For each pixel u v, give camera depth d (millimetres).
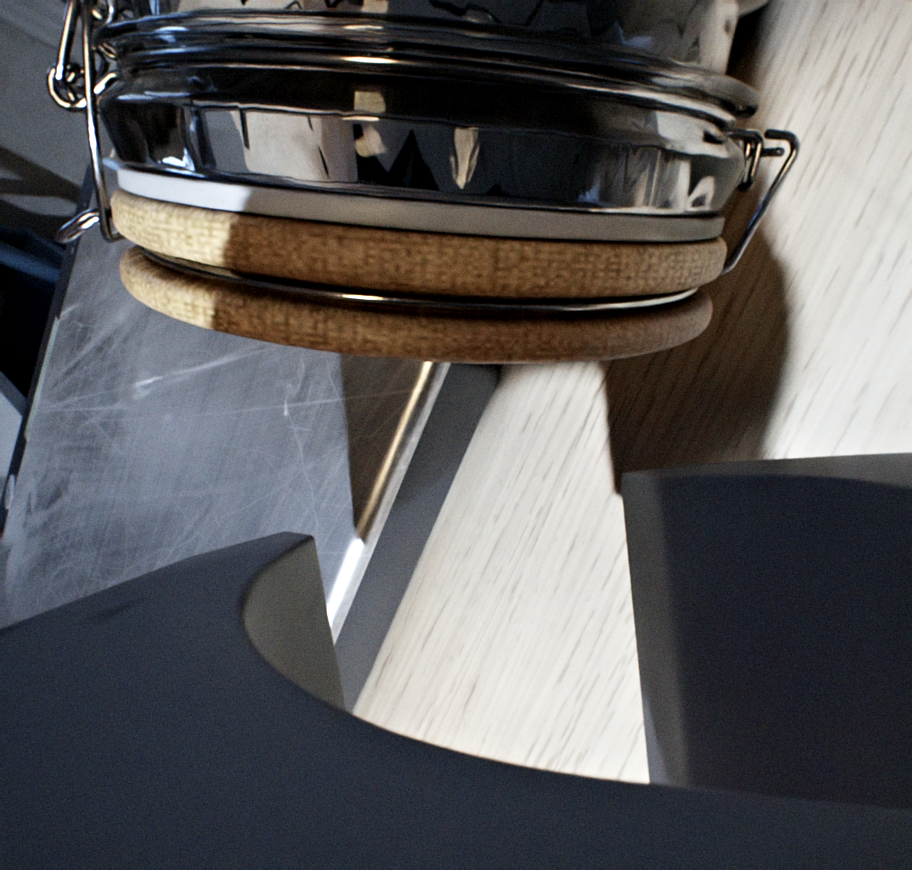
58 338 247
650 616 85
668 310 101
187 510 196
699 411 157
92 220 128
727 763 67
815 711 54
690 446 158
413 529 183
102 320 229
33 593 251
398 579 189
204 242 82
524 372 185
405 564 189
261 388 178
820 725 53
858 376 139
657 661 84
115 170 228
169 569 68
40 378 300
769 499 54
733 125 103
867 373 138
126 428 217
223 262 83
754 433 150
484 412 192
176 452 200
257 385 179
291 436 171
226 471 186
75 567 233
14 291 1408
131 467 214
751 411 151
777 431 148
